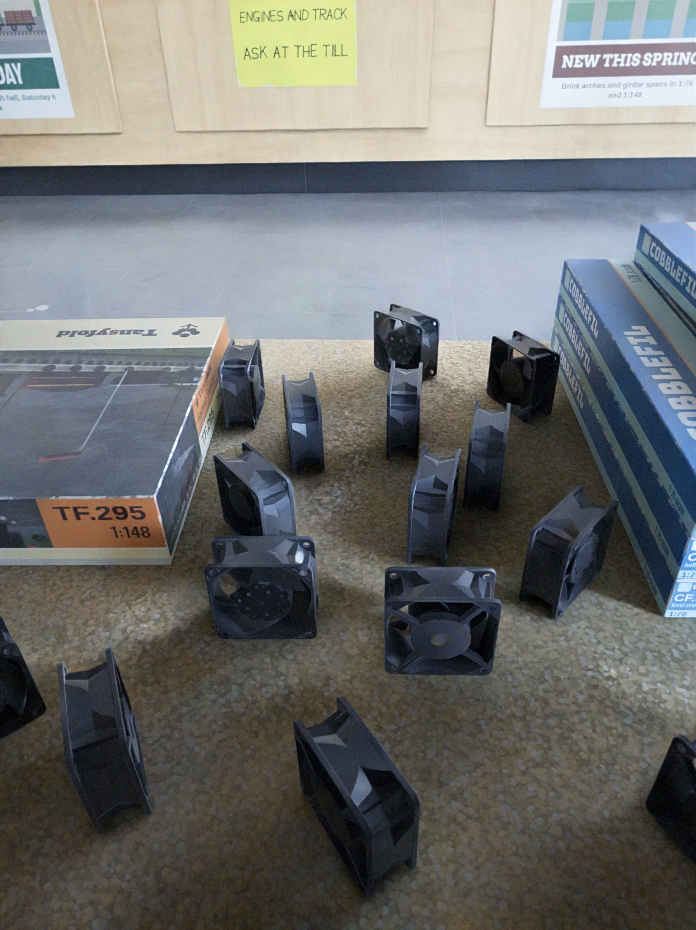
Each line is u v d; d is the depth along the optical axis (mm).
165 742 360
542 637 408
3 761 355
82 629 424
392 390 531
